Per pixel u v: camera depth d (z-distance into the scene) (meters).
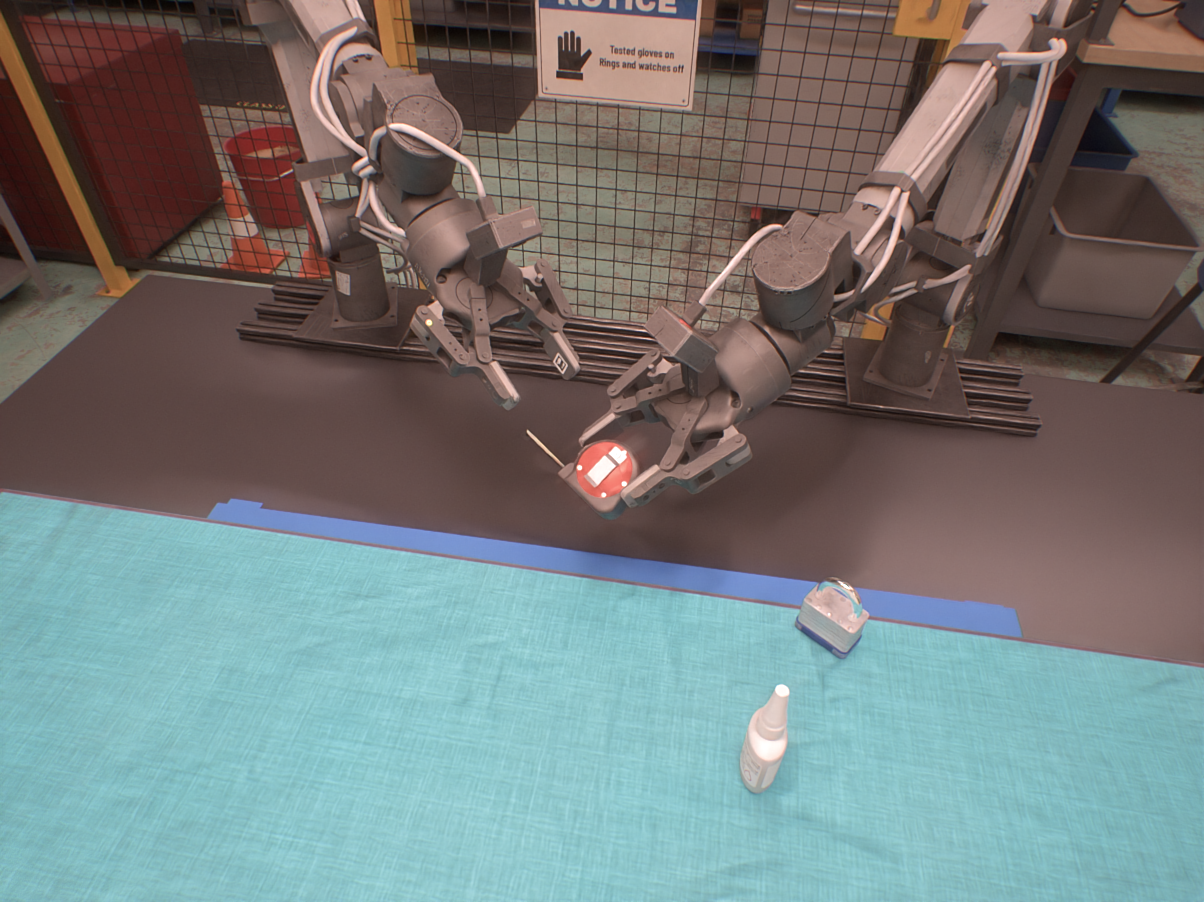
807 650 0.704
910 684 0.681
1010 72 0.664
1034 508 0.840
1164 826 0.597
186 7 4.912
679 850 0.577
